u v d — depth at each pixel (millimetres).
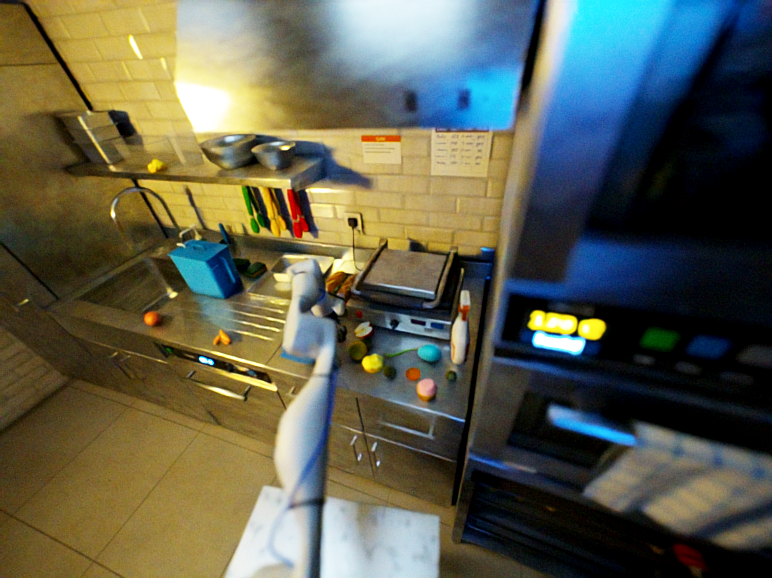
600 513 748
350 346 1103
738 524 473
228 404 1513
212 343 1242
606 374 496
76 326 1529
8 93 1348
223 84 640
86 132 1438
